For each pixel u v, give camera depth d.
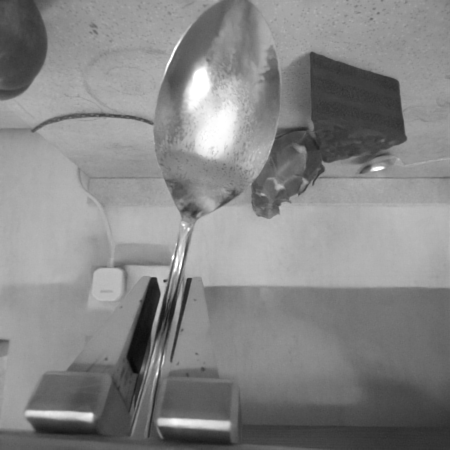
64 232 0.639
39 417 0.086
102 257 0.628
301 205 0.627
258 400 0.579
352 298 0.606
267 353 0.593
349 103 0.316
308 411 0.574
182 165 0.127
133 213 0.642
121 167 0.593
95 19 0.277
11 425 0.580
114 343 0.103
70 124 0.446
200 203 0.118
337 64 0.319
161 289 0.577
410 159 0.550
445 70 0.336
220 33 0.114
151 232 0.635
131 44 0.304
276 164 0.433
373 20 0.276
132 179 0.639
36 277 0.625
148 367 0.123
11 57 0.221
